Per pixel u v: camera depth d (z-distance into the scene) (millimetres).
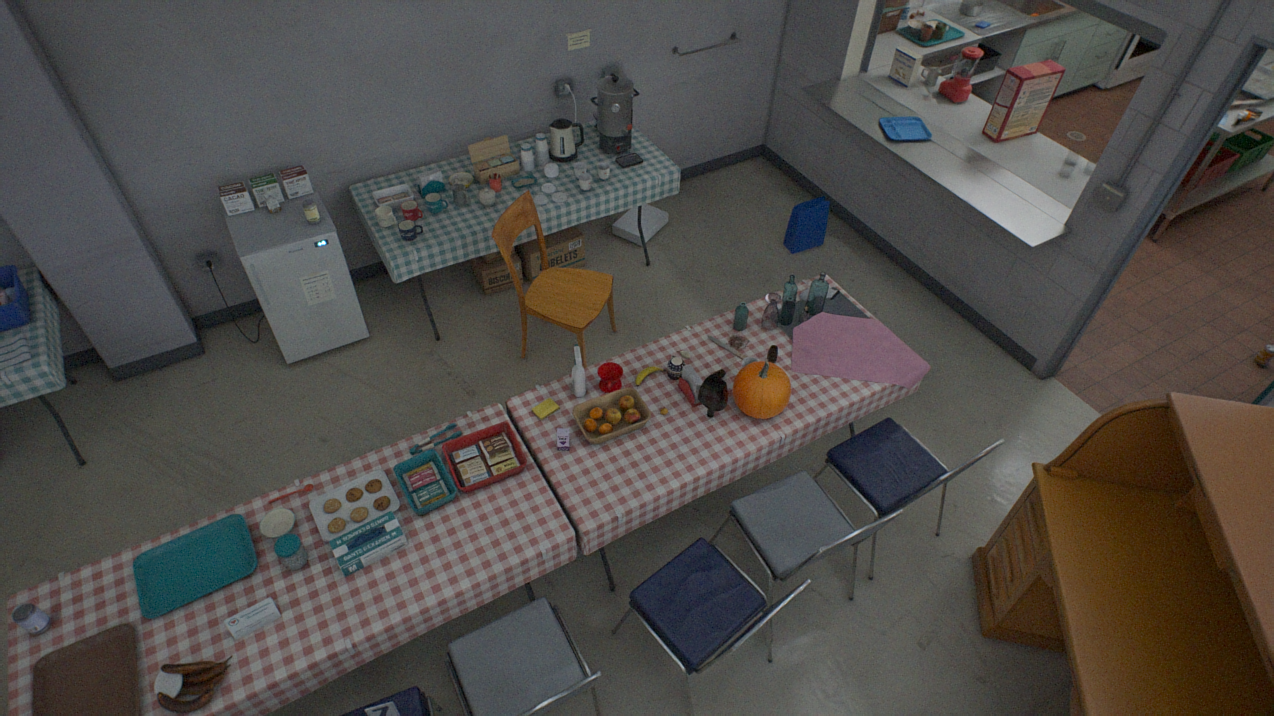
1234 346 4811
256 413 4241
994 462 4142
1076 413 4398
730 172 6026
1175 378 4609
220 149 4065
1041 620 3300
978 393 4483
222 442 4100
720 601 3063
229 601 2723
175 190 4084
